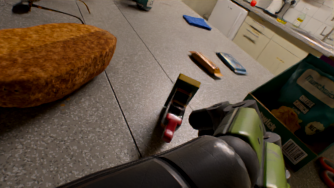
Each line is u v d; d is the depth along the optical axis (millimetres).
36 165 220
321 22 2321
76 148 252
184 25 821
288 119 409
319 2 2329
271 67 2257
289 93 404
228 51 765
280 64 2174
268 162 72
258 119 73
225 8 2700
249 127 59
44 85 225
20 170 211
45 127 259
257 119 72
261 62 2353
